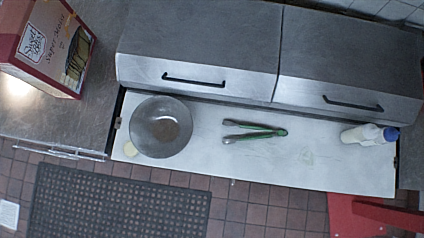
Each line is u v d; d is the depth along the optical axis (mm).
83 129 960
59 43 798
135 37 839
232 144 936
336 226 1718
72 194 1768
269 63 819
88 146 945
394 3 950
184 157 925
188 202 1768
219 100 959
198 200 1767
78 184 1784
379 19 1079
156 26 848
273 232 1724
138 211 1753
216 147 933
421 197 1620
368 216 1530
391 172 912
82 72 975
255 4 869
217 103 984
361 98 822
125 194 1773
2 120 966
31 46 667
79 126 962
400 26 1012
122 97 1044
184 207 1757
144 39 838
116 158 923
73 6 1085
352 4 1026
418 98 797
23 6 618
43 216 1728
